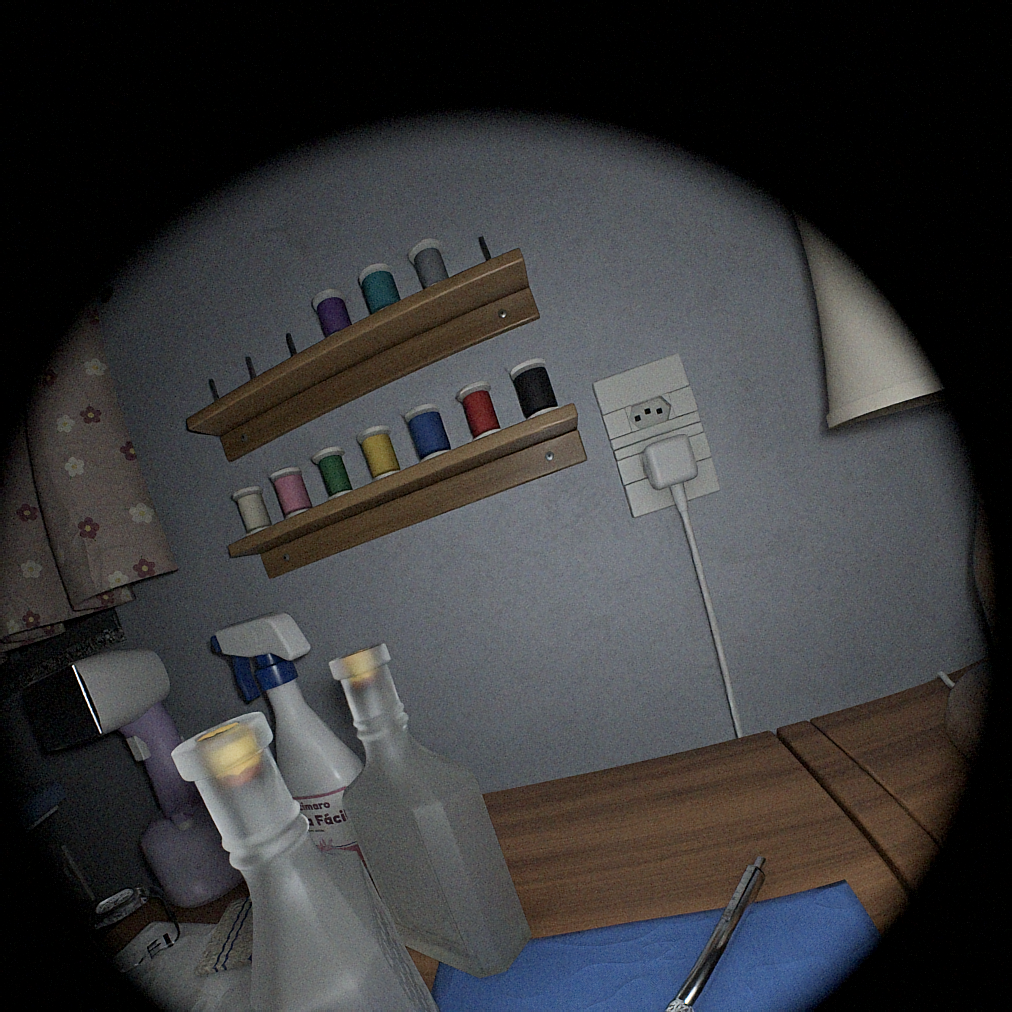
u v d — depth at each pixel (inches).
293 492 15.68
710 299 13.28
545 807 12.80
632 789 12.22
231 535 18.22
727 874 8.24
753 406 13.72
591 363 14.42
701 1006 5.82
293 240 15.29
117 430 15.17
